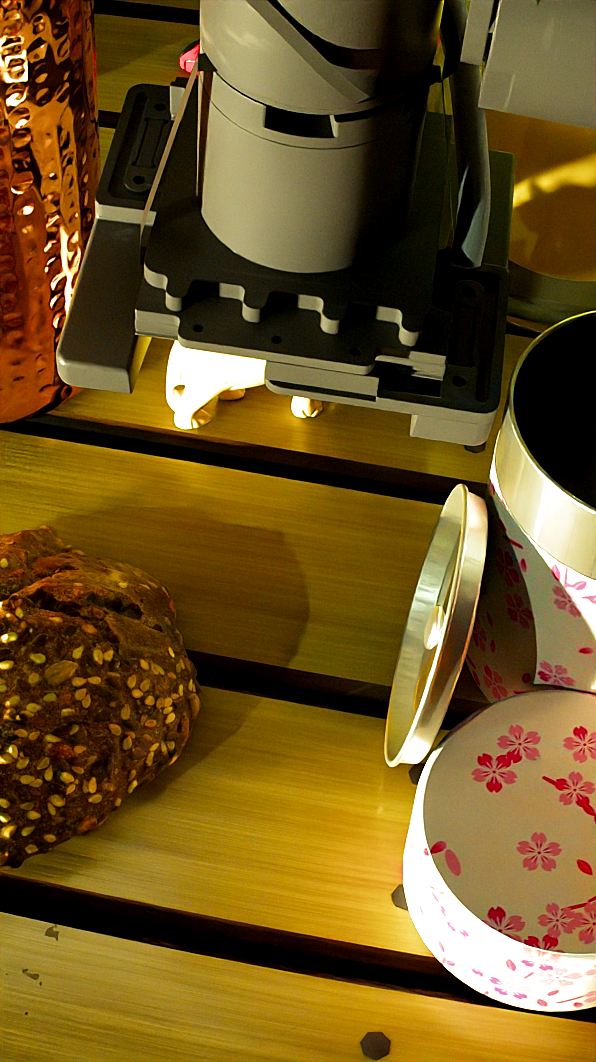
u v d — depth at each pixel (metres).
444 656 0.404
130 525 0.510
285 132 0.363
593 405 0.464
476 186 0.409
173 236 0.408
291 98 0.353
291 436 0.537
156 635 0.453
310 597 0.496
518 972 0.397
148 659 0.442
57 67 0.433
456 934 0.403
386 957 0.423
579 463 0.484
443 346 0.402
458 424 0.413
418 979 0.426
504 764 0.422
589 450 0.480
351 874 0.436
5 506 0.512
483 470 0.531
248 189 0.384
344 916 0.428
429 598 0.479
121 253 0.434
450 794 0.415
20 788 0.416
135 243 0.436
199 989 0.412
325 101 0.352
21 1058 0.396
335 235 0.393
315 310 0.405
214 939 0.429
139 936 0.424
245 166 0.378
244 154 0.374
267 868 0.436
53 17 0.419
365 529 0.514
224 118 0.370
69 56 0.435
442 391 0.409
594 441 0.477
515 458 0.406
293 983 0.415
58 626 0.433
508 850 0.406
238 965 0.417
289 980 0.415
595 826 0.411
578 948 0.389
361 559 0.506
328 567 0.503
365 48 0.340
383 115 0.363
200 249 0.406
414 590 0.499
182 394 0.530
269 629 0.487
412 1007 0.412
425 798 0.414
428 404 0.407
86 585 0.451
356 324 0.404
